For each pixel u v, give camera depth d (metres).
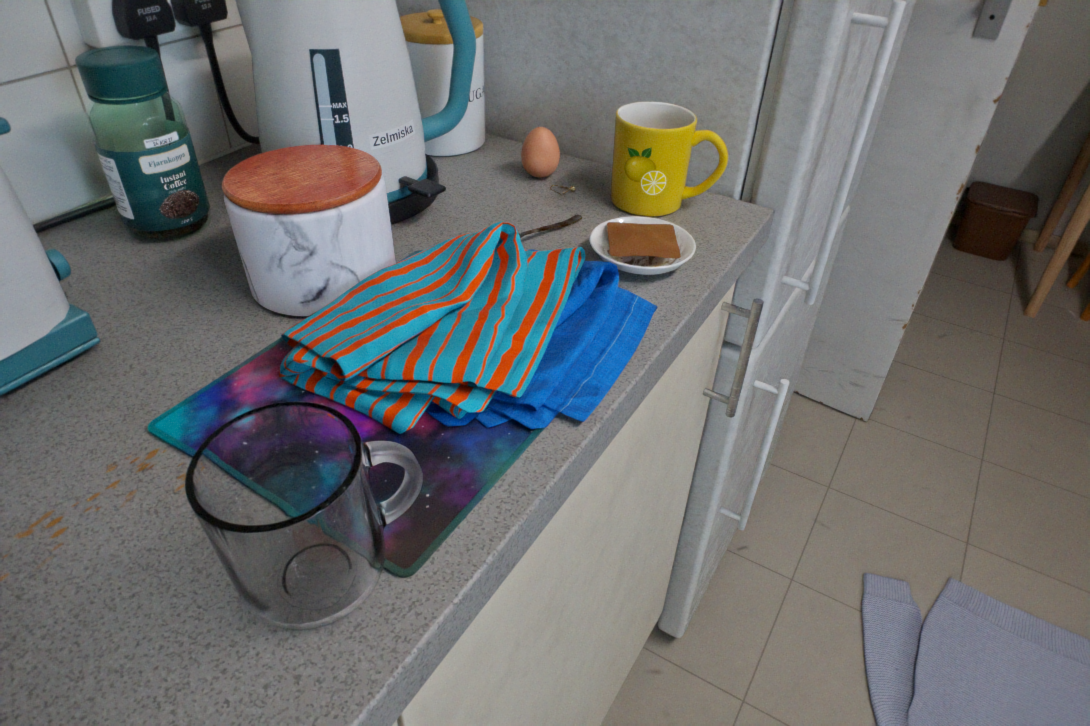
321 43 0.636
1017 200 2.516
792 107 0.749
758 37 0.731
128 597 0.395
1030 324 2.276
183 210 0.681
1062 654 1.379
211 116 0.832
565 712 0.852
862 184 1.596
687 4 0.749
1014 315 2.314
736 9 0.728
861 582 1.503
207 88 0.816
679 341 0.627
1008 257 2.611
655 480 0.842
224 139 0.857
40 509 0.440
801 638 1.398
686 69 0.785
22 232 0.489
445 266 0.601
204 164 0.837
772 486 1.704
